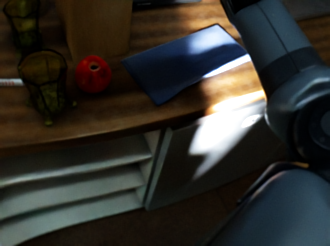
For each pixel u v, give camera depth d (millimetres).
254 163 1147
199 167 874
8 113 508
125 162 745
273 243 121
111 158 747
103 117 549
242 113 717
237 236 130
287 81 281
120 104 582
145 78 646
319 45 842
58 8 759
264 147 1034
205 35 803
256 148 993
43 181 847
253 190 205
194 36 793
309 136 217
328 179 169
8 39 679
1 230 904
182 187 969
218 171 997
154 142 735
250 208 149
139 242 1028
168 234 1071
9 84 556
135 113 569
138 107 582
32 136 480
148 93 612
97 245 995
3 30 703
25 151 475
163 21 835
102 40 643
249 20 389
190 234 1080
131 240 1031
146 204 1027
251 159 1075
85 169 704
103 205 1049
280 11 375
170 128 641
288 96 267
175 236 1066
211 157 851
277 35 341
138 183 911
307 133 220
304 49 313
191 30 819
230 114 691
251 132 845
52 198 805
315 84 258
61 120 524
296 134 227
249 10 404
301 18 938
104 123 537
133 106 583
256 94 660
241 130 795
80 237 1009
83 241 999
